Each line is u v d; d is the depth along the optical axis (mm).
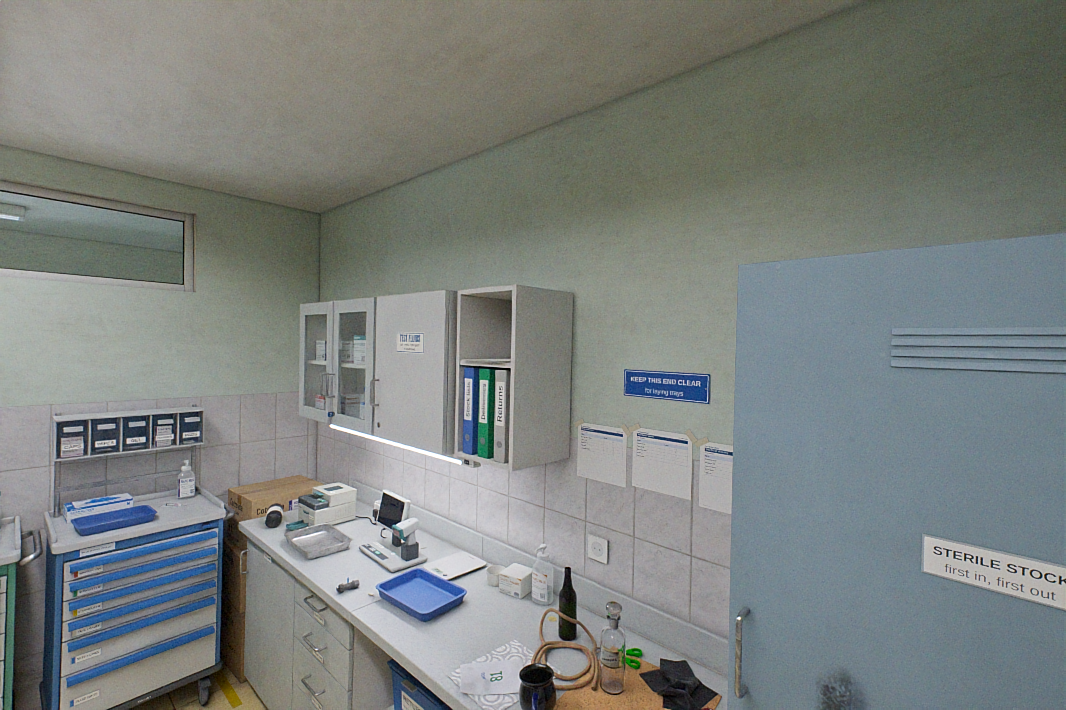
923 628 727
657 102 1611
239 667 2668
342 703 1837
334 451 3191
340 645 1853
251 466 3081
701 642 1477
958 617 701
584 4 1249
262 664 2399
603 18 1299
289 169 2499
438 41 1413
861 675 779
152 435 2642
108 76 1665
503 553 2065
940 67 1129
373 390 2186
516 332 1627
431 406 1875
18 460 2363
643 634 1611
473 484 2240
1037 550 649
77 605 2105
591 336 1788
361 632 1840
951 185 1114
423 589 1878
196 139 2159
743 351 901
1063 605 633
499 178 2128
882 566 760
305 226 3279
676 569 1558
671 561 1570
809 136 1307
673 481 1563
